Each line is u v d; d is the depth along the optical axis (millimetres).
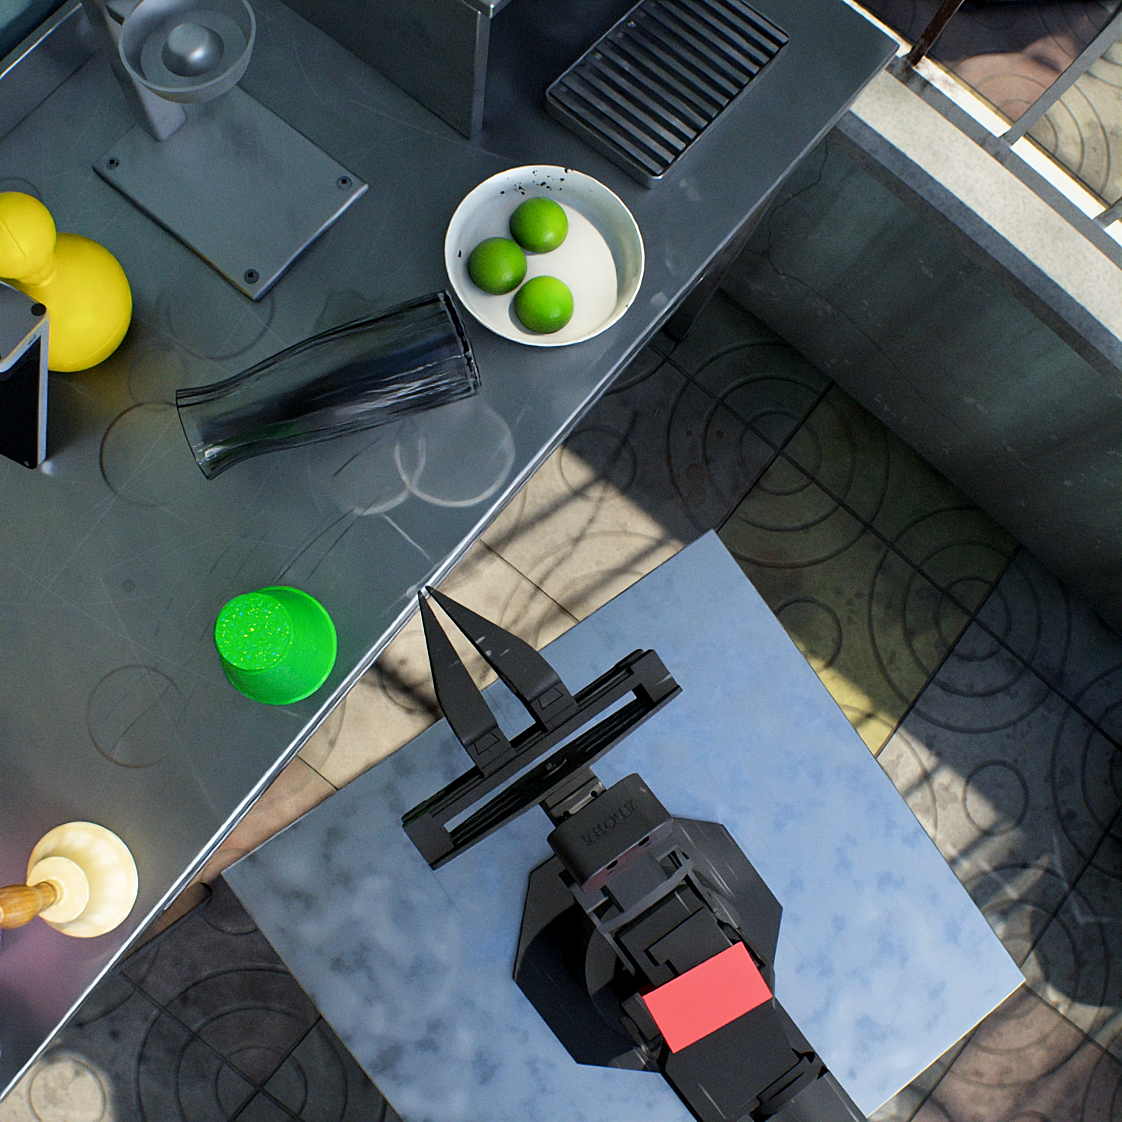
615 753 826
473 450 774
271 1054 1369
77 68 788
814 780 840
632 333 802
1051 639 1589
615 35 818
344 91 809
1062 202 1048
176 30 594
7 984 677
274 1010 1379
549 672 501
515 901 800
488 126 817
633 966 512
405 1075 769
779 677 850
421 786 806
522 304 777
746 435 1583
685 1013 496
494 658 505
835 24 871
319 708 733
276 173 781
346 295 782
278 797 1427
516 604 1505
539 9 840
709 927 510
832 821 837
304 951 776
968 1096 1462
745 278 1546
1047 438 1338
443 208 801
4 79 724
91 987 685
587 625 840
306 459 759
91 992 696
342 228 790
